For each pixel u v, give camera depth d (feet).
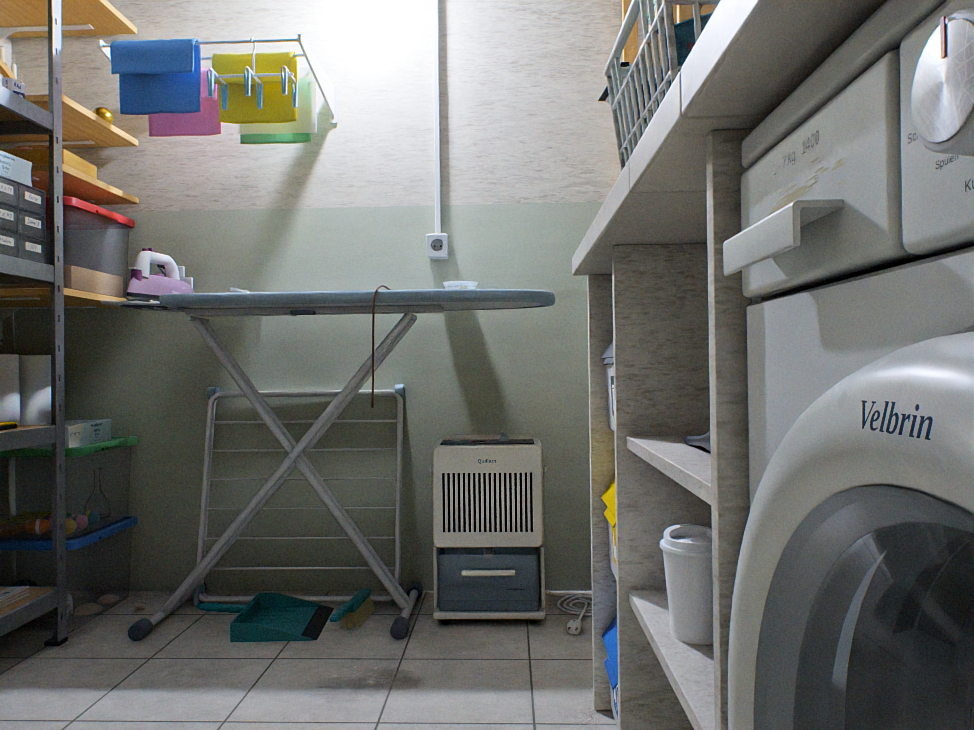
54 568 5.932
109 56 6.243
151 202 7.282
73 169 6.161
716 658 1.825
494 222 7.144
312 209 7.216
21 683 5.131
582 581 7.088
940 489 0.746
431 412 7.157
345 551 7.182
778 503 1.159
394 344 6.592
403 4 7.193
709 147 1.827
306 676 5.186
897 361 0.847
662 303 3.496
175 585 7.248
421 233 7.172
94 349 7.296
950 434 0.698
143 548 7.263
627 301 3.502
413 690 4.938
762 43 1.326
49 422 6.828
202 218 7.260
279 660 5.478
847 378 0.971
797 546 1.159
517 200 7.136
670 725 3.482
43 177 6.219
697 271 3.490
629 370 3.500
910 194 1.007
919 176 0.985
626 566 3.495
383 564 6.500
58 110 5.913
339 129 7.210
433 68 7.134
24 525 6.422
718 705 1.813
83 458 7.293
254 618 6.385
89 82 7.315
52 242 5.949
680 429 3.488
